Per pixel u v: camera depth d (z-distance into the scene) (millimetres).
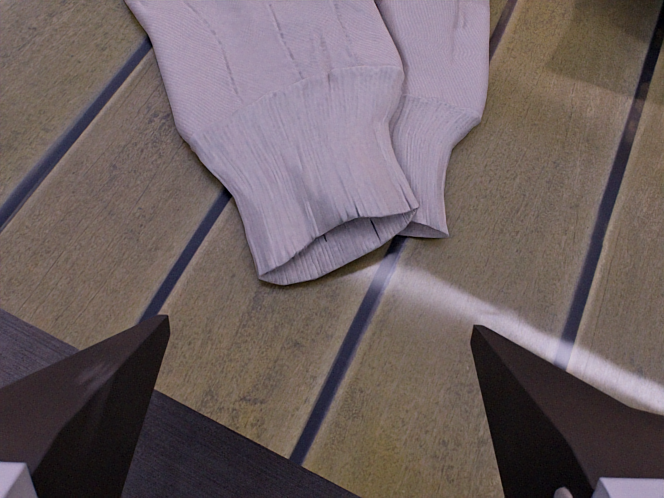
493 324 250
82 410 85
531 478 93
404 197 247
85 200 262
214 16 295
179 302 245
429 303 253
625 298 260
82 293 244
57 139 274
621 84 311
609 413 89
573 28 326
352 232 251
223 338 240
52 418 81
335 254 249
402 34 290
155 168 271
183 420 1053
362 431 229
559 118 299
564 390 97
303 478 1026
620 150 293
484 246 266
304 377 236
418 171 266
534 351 247
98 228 257
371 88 269
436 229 256
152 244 256
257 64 280
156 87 291
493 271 261
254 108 270
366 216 242
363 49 276
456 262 262
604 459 77
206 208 265
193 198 266
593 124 299
